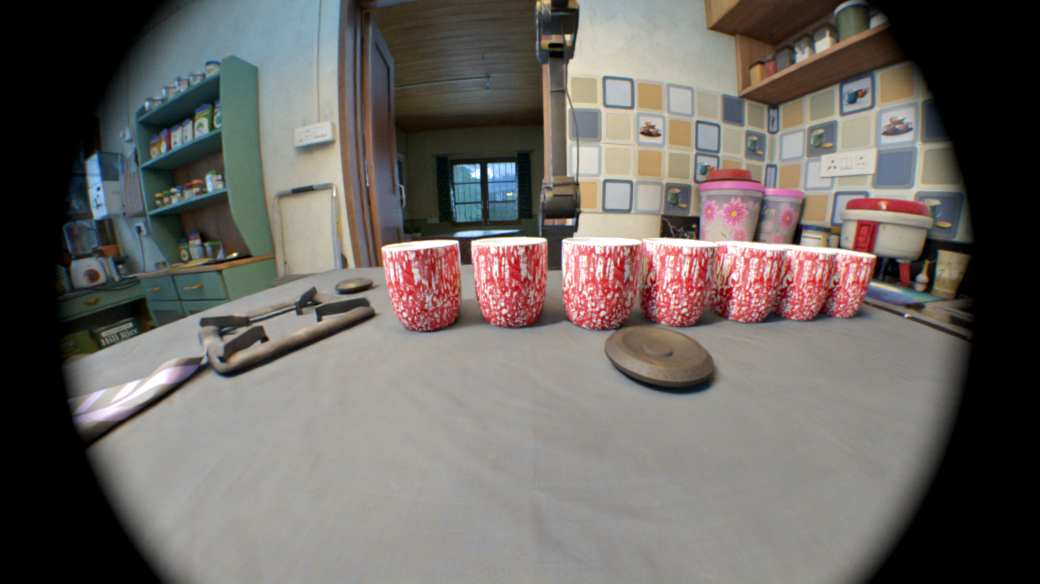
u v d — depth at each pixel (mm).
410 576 62
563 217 524
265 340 223
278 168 993
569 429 132
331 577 57
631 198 1048
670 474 98
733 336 224
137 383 127
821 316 250
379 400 155
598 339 237
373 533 75
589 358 205
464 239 1569
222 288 828
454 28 1724
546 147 1116
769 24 658
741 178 778
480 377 183
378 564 65
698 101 909
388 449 117
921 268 397
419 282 238
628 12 803
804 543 53
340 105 915
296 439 115
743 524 68
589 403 152
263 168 989
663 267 241
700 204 967
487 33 1824
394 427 133
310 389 160
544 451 118
